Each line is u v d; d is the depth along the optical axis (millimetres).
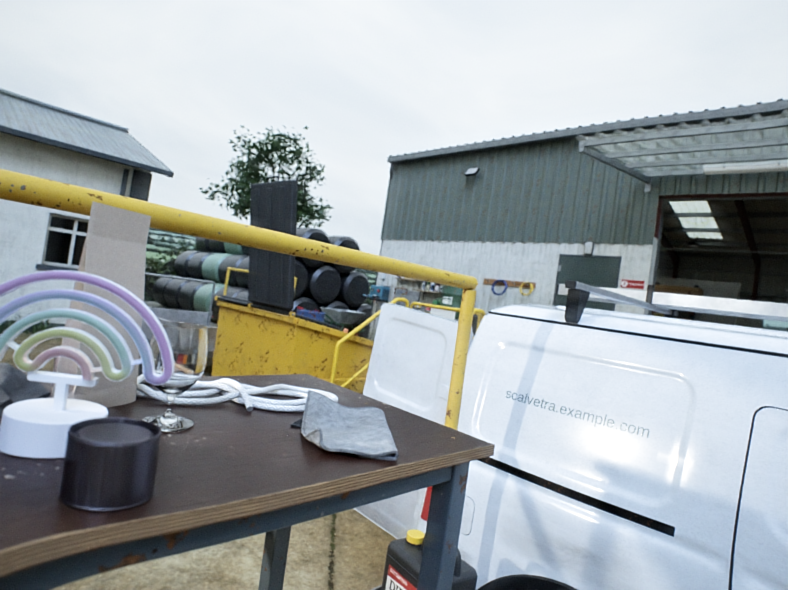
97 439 394
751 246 14293
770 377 1372
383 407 895
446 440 741
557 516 1631
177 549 434
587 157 7534
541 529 1657
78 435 397
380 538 3217
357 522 3397
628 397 1613
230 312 5128
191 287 16233
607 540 1506
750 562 1260
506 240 8358
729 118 6119
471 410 1966
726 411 1407
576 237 7497
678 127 6641
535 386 1835
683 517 1384
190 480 472
